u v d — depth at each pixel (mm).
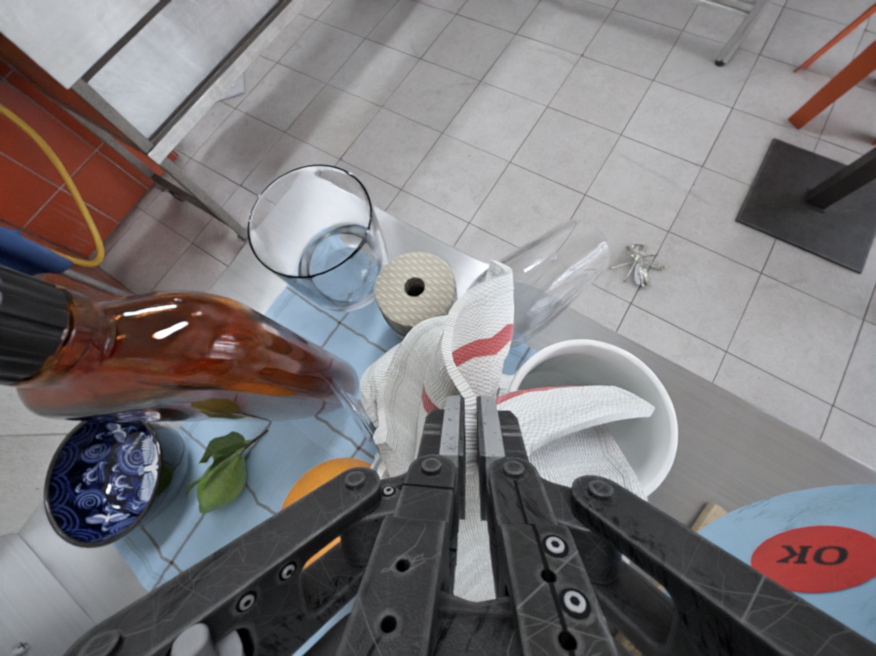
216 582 61
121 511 258
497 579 78
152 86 857
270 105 1634
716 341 1133
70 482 249
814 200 1194
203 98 947
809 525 104
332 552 87
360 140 1518
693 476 242
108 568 265
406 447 176
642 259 1206
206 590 60
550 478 160
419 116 1521
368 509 80
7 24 596
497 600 57
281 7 1007
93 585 263
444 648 50
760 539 110
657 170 1328
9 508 310
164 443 240
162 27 814
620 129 1396
